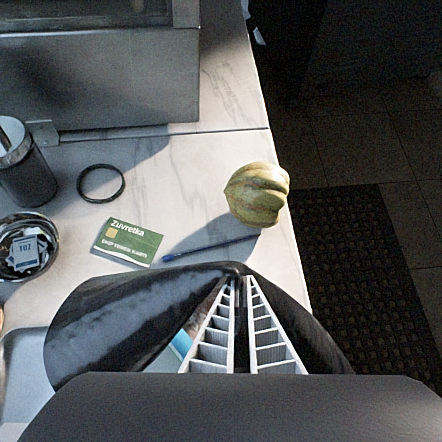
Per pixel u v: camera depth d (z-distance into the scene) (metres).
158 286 0.192
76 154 0.633
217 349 0.125
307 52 1.609
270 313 0.147
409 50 1.728
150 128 0.663
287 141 1.831
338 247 1.574
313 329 0.259
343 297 1.487
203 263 0.191
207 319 0.144
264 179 0.513
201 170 0.627
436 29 1.664
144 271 0.249
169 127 0.666
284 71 1.859
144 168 0.625
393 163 1.793
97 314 0.202
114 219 0.578
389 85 2.028
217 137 0.659
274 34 1.864
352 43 1.594
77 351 0.194
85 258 0.550
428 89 2.024
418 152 1.828
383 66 1.778
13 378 0.471
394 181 1.746
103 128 0.660
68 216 0.580
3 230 0.538
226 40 0.774
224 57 0.751
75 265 0.545
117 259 0.551
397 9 1.512
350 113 1.927
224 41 0.773
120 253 0.553
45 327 0.490
